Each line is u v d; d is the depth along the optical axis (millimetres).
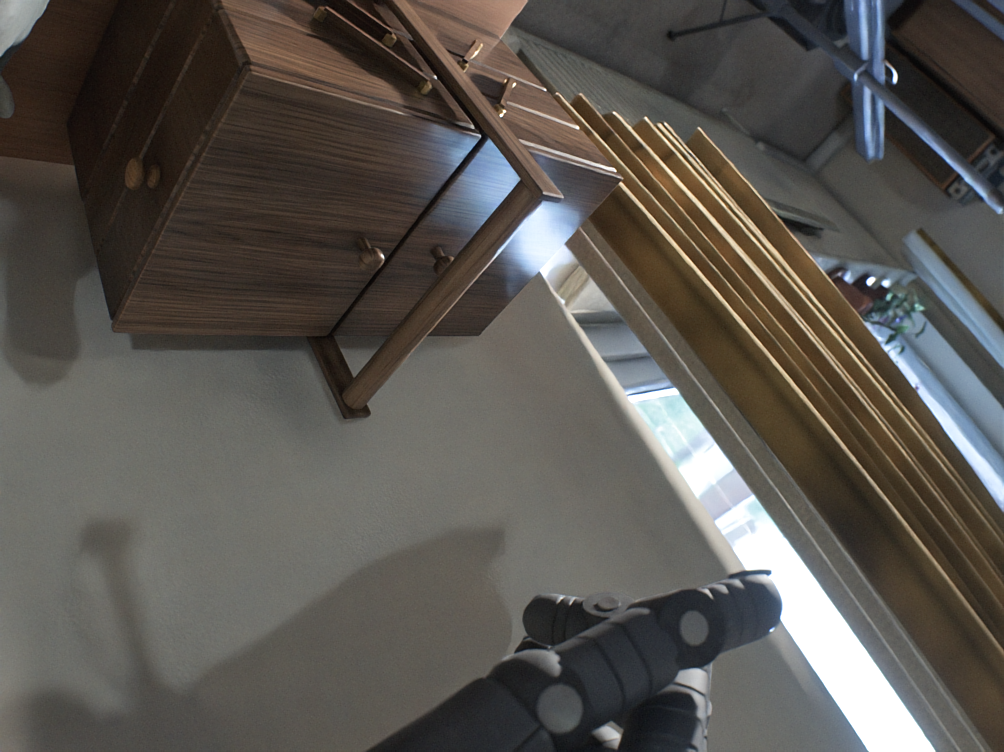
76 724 284
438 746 152
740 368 587
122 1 448
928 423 765
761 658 588
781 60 2444
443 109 425
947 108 2530
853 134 3061
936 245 2222
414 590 457
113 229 413
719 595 202
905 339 2413
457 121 425
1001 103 2248
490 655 449
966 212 2700
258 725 334
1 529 332
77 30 455
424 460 553
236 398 493
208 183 355
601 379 793
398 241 470
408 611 442
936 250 2214
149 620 345
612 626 189
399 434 559
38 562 332
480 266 423
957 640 447
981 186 1252
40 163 540
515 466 607
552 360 765
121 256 400
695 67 2224
